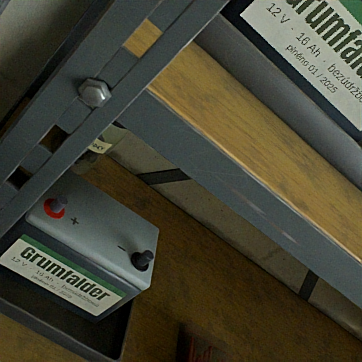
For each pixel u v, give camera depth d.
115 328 0.607
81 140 0.262
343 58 0.350
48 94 0.247
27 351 0.520
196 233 0.837
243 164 0.268
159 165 0.808
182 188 0.832
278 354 0.805
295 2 0.330
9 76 0.737
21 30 0.689
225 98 0.300
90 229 0.521
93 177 0.741
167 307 0.694
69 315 0.574
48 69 0.713
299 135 0.346
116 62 0.232
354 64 0.351
